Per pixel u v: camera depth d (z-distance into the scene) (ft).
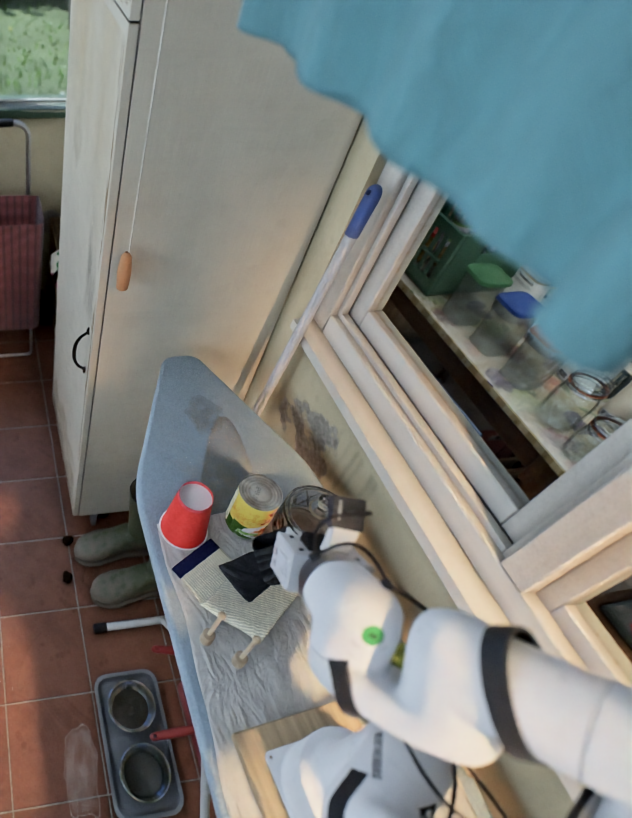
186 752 5.243
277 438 4.032
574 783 2.383
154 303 4.314
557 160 0.844
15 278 7.535
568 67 0.821
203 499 3.267
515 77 0.934
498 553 2.873
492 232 0.959
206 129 3.372
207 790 4.367
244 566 3.088
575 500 2.488
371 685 1.804
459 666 1.572
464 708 1.557
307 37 1.412
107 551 6.247
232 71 3.151
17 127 7.178
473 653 1.566
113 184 3.550
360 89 1.320
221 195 3.714
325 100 3.349
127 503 6.457
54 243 8.307
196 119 3.319
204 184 3.637
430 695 1.620
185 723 5.406
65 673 5.636
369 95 1.299
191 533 3.322
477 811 2.634
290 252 4.145
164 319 4.450
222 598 3.197
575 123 0.812
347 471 3.891
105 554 6.248
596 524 2.363
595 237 0.822
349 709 1.825
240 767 2.697
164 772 5.074
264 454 3.932
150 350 4.683
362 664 1.831
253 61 3.128
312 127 3.461
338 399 3.793
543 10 0.883
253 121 3.379
